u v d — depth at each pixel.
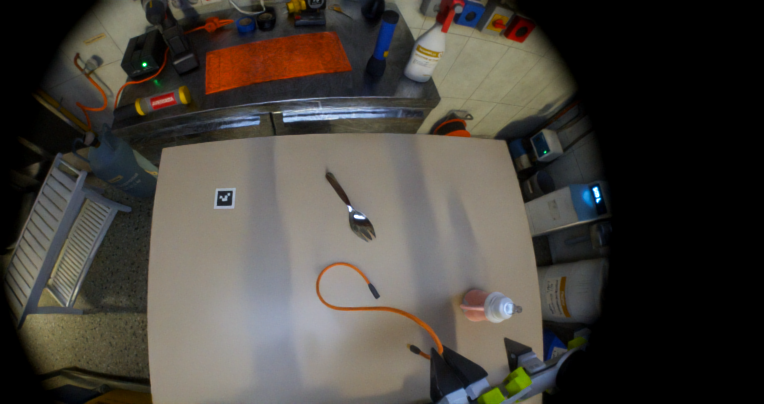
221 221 0.502
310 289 0.471
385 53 0.487
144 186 1.269
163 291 0.468
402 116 0.594
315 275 0.477
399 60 0.577
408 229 0.497
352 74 0.561
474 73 0.957
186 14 0.633
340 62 0.565
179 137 0.590
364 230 0.490
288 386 0.427
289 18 0.620
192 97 0.548
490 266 0.477
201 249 0.489
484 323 0.449
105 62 0.720
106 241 1.375
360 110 0.596
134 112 0.513
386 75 0.562
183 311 0.459
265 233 0.496
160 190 0.520
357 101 0.558
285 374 0.433
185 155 0.540
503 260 0.480
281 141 0.545
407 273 0.477
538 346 0.430
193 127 0.588
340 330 0.452
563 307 0.953
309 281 0.474
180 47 0.510
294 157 0.535
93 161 0.976
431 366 0.235
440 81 1.034
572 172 1.129
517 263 0.478
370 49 0.586
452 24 0.713
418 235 0.494
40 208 0.972
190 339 0.447
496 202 0.512
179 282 0.473
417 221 0.501
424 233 0.495
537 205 1.143
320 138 0.547
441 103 1.202
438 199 0.513
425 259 0.483
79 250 1.259
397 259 0.483
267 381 0.429
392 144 0.544
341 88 0.549
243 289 0.471
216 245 0.491
